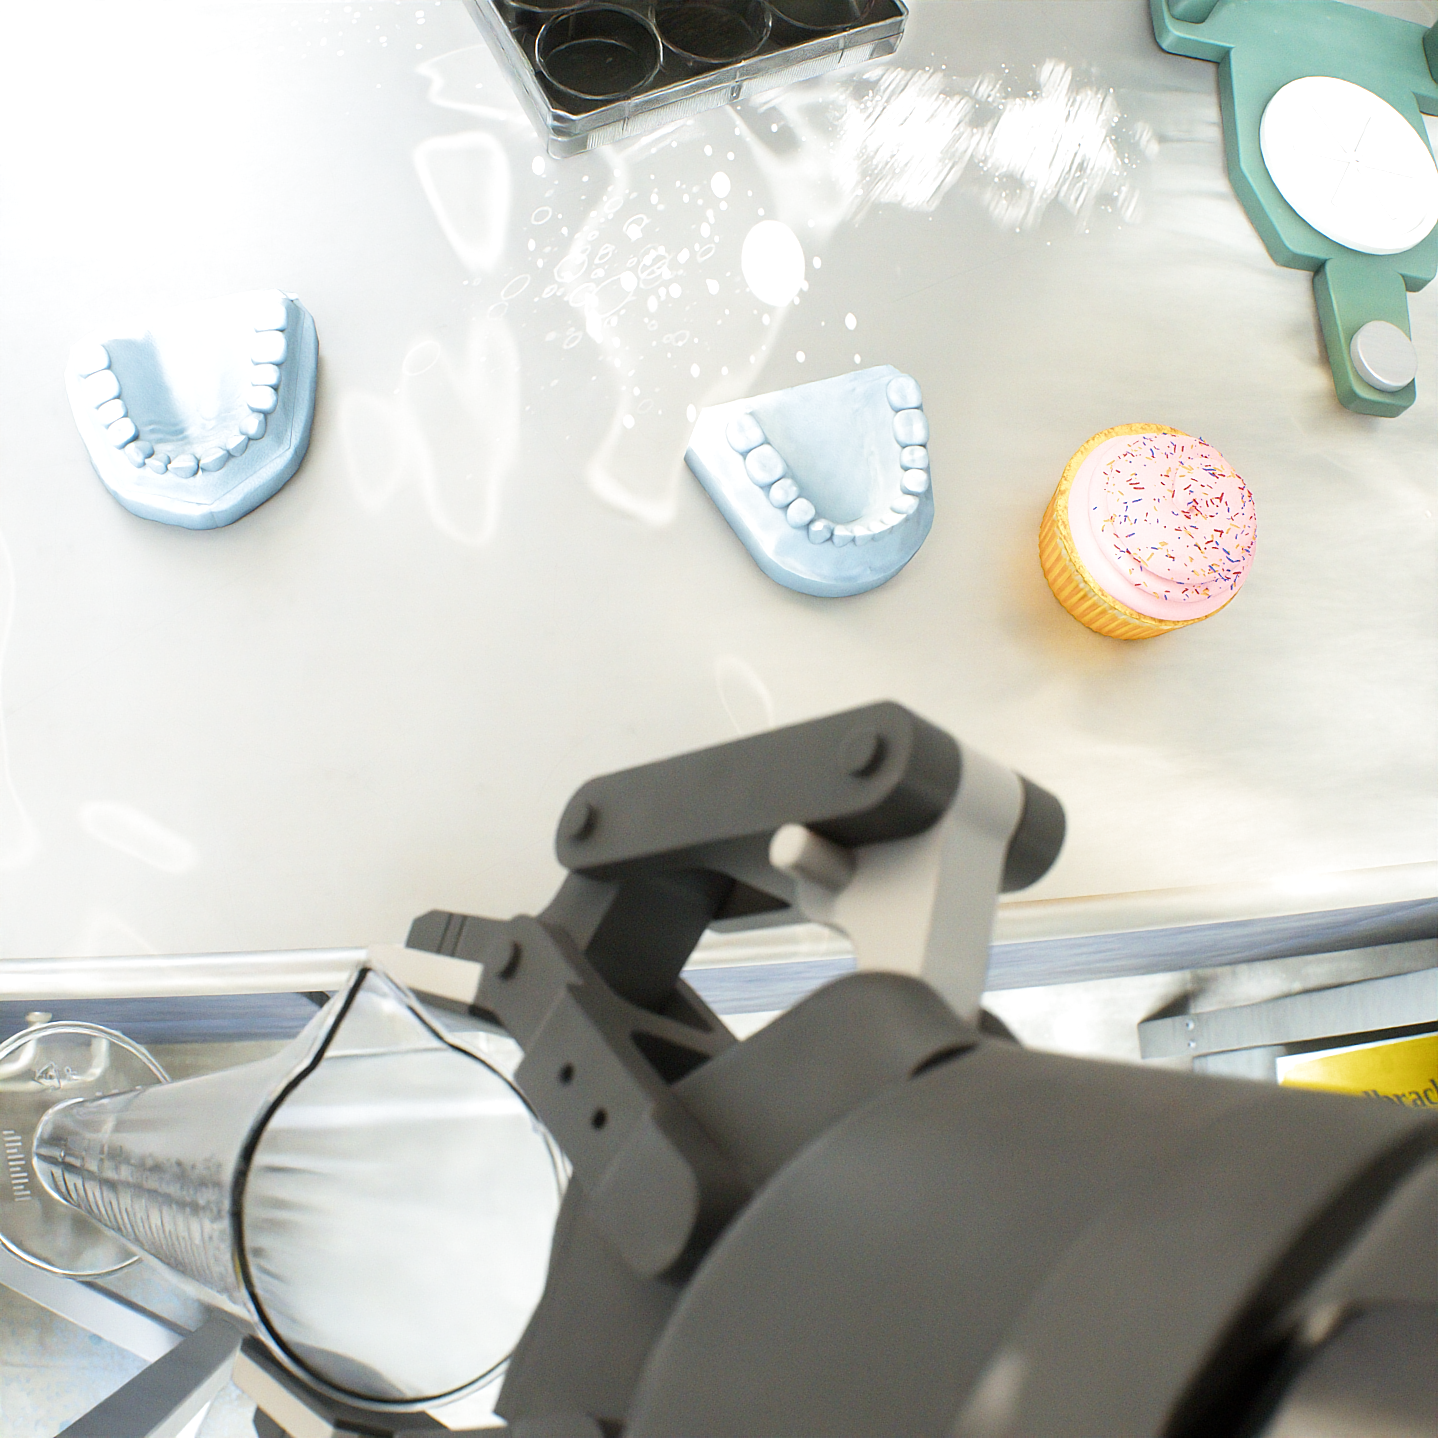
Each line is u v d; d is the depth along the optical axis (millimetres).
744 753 182
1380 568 512
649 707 467
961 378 504
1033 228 521
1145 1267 94
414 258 488
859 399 481
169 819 441
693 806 185
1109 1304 93
